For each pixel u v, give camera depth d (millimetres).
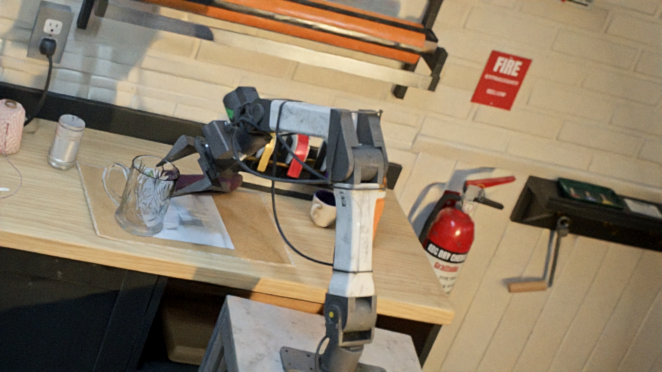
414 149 3396
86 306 2929
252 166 3278
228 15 3018
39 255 2845
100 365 2996
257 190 3221
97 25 3144
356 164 2630
